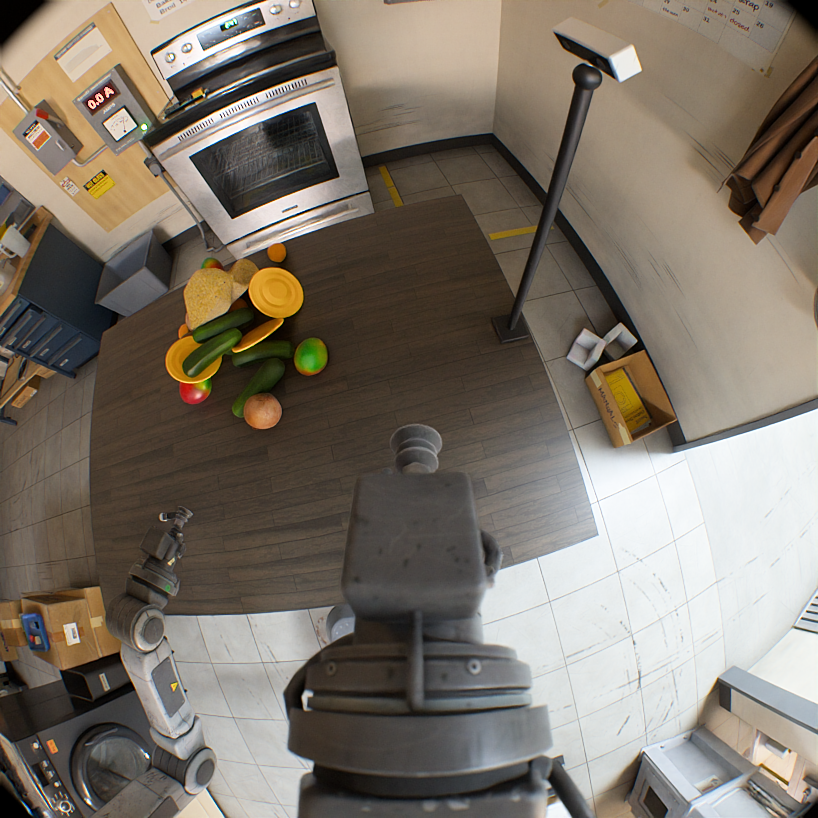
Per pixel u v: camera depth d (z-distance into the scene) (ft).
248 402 1.846
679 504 3.838
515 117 4.698
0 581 4.231
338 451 1.965
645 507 3.897
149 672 0.816
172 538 1.194
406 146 5.813
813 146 0.637
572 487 1.789
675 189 2.484
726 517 3.657
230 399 2.127
